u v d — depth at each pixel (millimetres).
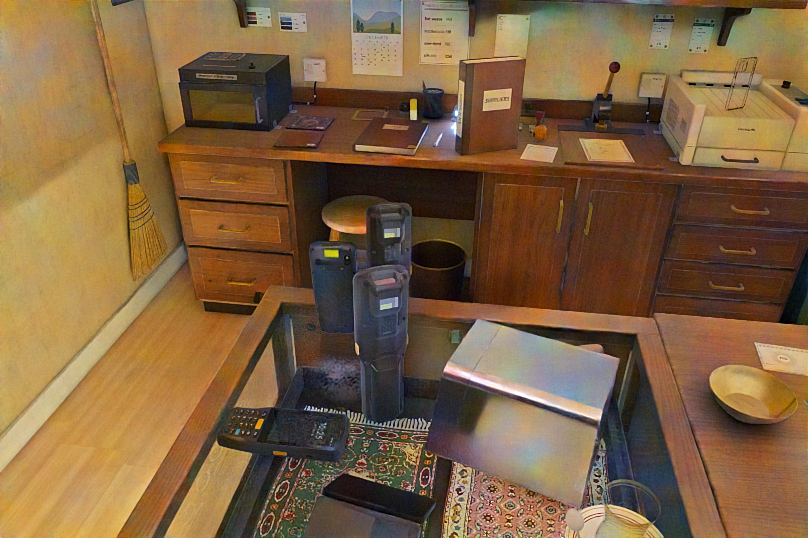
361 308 772
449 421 768
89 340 2335
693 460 817
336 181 2743
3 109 1838
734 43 2290
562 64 2409
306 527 701
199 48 2573
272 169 2221
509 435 736
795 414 891
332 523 699
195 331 2547
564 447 707
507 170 2085
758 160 2006
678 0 2023
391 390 840
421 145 2214
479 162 2086
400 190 2723
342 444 813
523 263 2271
